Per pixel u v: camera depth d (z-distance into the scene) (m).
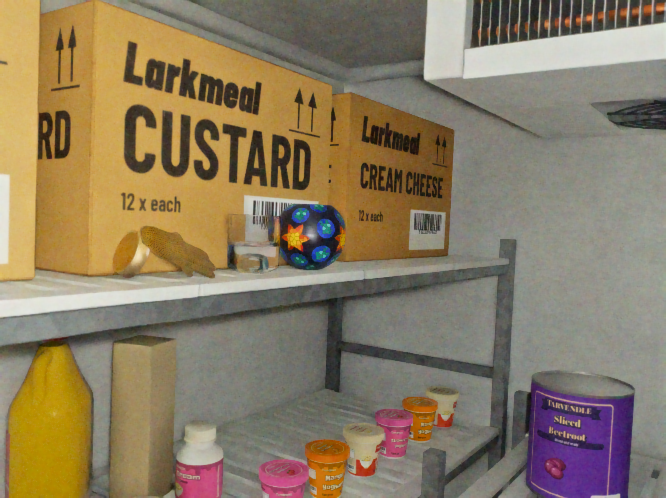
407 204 1.098
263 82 0.762
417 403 1.194
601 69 0.632
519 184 1.309
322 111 0.868
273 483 0.820
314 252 0.740
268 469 0.850
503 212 1.329
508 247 1.275
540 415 0.970
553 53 0.641
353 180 0.946
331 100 0.885
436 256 1.219
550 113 0.903
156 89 0.628
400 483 0.996
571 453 0.930
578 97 0.769
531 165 1.294
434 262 1.029
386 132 1.021
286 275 0.678
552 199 1.270
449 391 1.290
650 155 1.167
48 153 0.611
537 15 0.686
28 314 0.427
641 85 0.693
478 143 1.359
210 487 0.874
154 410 0.877
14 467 0.776
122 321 0.493
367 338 1.528
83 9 0.574
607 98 0.786
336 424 1.286
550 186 1.272
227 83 0.711
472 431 1.264
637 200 1.180
